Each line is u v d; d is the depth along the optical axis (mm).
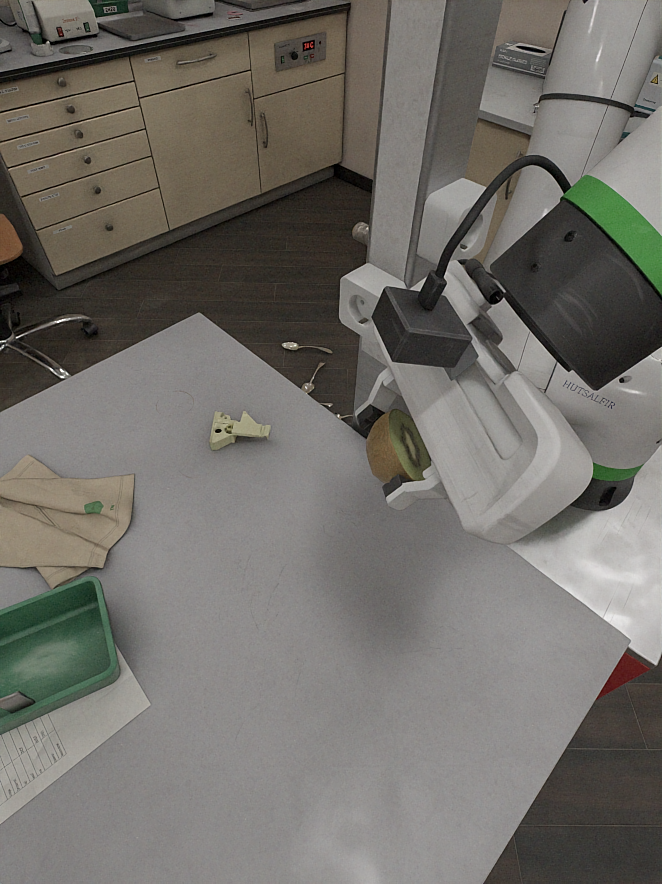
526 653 608
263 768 529
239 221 2843
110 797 510
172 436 810
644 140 246
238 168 2645
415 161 487
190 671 587
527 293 269
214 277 2490
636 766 1223
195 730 549
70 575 650
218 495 741
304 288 2448
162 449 793
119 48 1953
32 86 1844
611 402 642
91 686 545
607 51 523
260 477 763
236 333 2222
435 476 319
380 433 360
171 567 668
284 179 2899
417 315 273
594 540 749
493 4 419
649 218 237
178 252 2626
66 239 2231
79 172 2116
